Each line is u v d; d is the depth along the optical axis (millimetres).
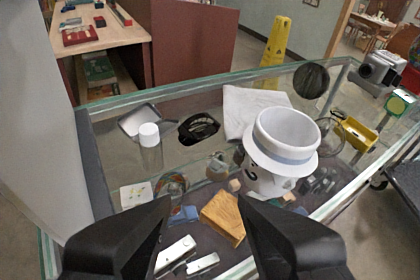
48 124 201
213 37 1641
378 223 1399
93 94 1678
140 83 2113
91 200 300
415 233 1348
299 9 2985
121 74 2139
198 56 1689
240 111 545
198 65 1747
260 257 101
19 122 125
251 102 581
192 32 1521
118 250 65
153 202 116
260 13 3676
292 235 73
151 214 99
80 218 208
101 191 314
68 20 1441
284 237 74
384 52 732
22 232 1077
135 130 453
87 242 64
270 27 3601
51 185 155
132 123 458
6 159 95
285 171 304
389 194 1603
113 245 65
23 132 128
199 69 1779
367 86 719
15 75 136
